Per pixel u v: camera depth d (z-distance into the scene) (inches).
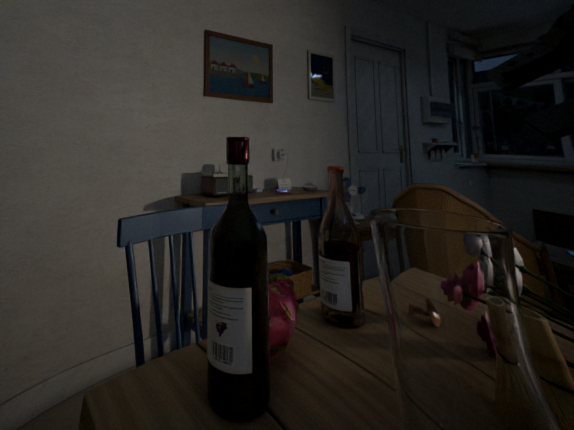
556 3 140.40
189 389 17.62
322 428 15.87
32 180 63.94
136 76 76.53
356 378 18.76
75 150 68.32
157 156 77.55
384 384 18.60
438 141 148.01
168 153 79.09
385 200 125.57
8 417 60.66
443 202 71.75
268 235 93.18
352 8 123.34
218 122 87.51
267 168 95.18
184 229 41.43
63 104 67.89
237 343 16.08
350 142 115.19
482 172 166.67
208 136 85.47
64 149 67.27
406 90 137.68
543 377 17.77
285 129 100.34
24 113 64.18
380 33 131.66
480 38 175.80
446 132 152.43
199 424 15.80
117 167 72.48
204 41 87.38
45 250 64.17
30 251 62.93
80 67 70.25
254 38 96.83
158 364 19.45
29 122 64.48
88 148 69.67
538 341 17.78
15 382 61.39
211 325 16.83
